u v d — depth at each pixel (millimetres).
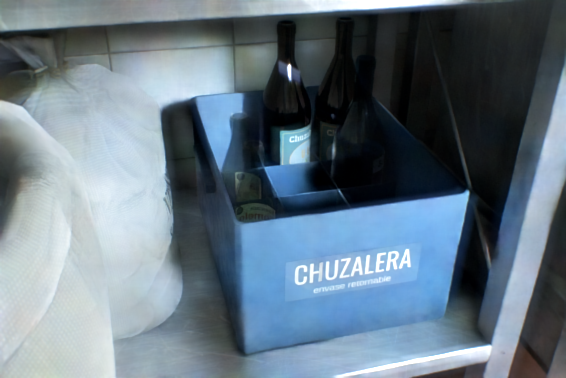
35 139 350
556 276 784
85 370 307
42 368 279
